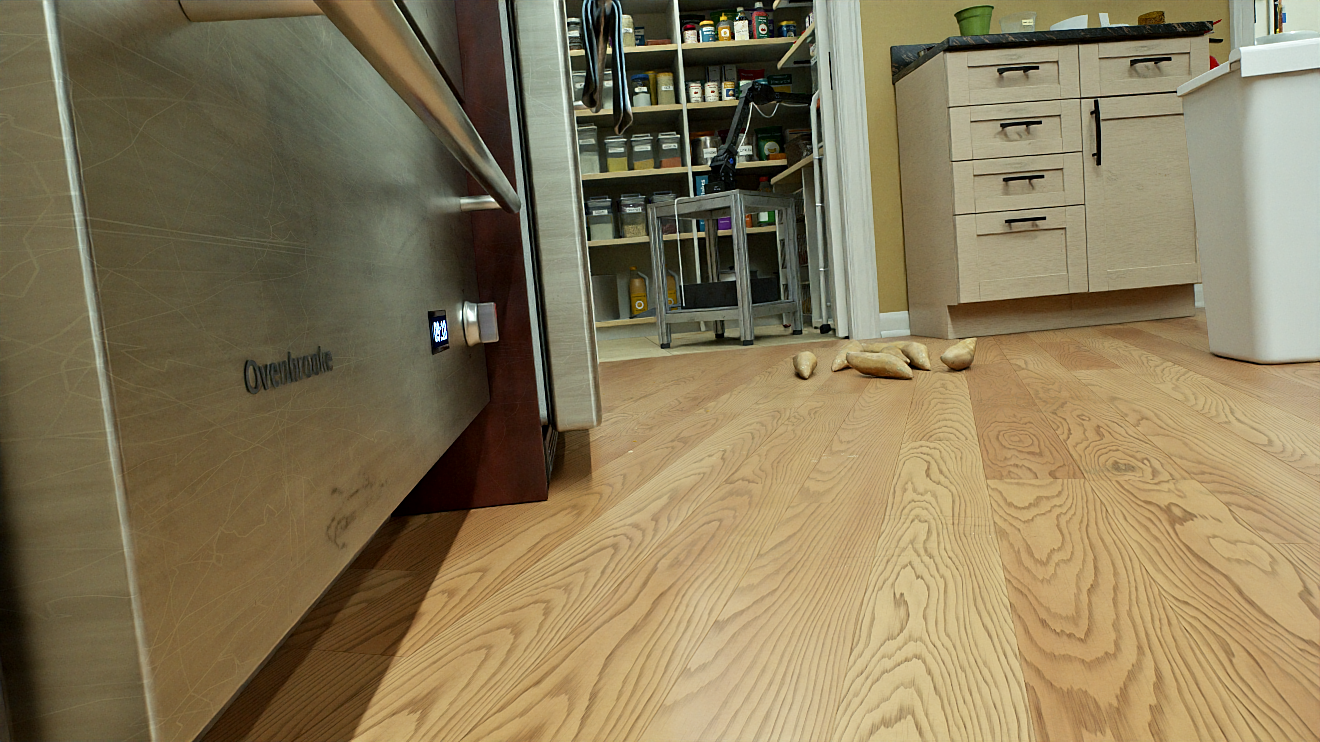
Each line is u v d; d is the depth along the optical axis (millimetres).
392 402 487
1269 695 434
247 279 292
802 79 4662
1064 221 2548
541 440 983
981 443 1095
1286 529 676
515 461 981
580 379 1007
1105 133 2546
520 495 985
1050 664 487
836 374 1985
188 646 227
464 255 858
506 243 960
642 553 761
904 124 2825
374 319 464
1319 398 1194
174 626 221
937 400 1474
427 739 465
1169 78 2542
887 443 1147
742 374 2163
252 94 313
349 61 462
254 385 289
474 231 956
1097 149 2508
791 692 482
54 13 194
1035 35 2472
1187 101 1695
